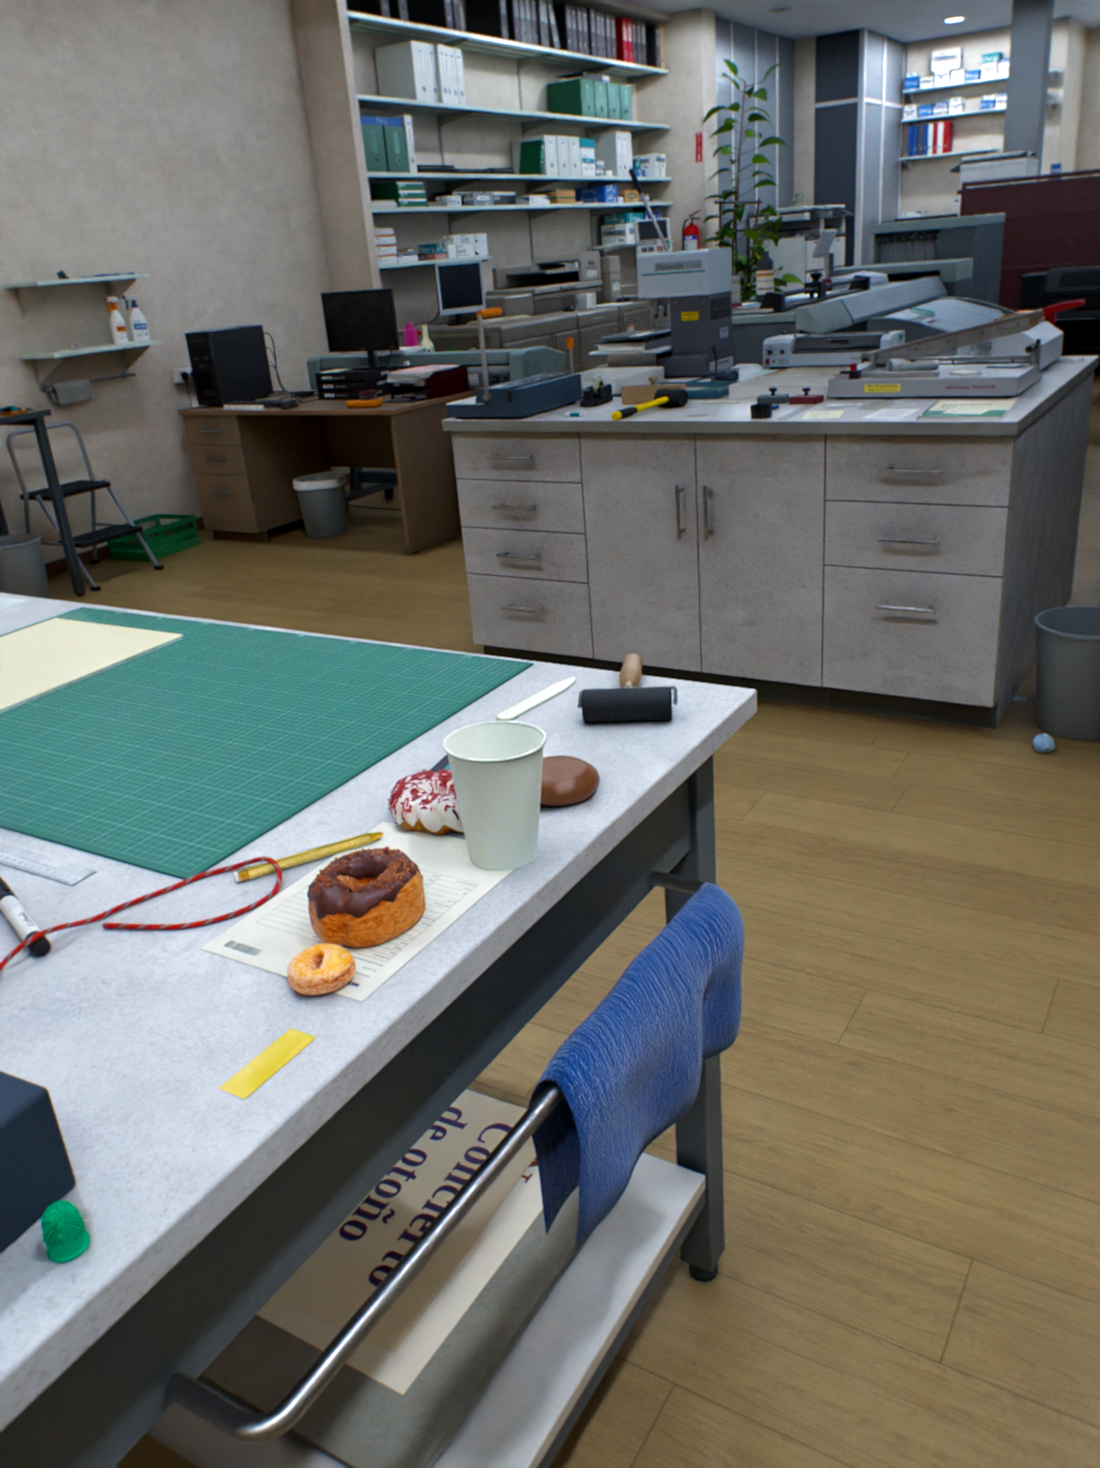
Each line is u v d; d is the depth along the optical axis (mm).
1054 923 2421
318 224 7481
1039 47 10854
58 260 5943
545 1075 966
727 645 3651
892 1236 1706
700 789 1348
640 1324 1601
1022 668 3642
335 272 7597
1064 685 3197
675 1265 1688
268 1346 1347
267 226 7114
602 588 3817
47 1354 591
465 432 3873
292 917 953
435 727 1319
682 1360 1544
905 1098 1973
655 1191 1533
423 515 5965
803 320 5232
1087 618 3342
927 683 3353
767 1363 1530
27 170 5732
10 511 5907
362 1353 1328
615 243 10372
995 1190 1771
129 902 990
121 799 1194
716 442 3418
